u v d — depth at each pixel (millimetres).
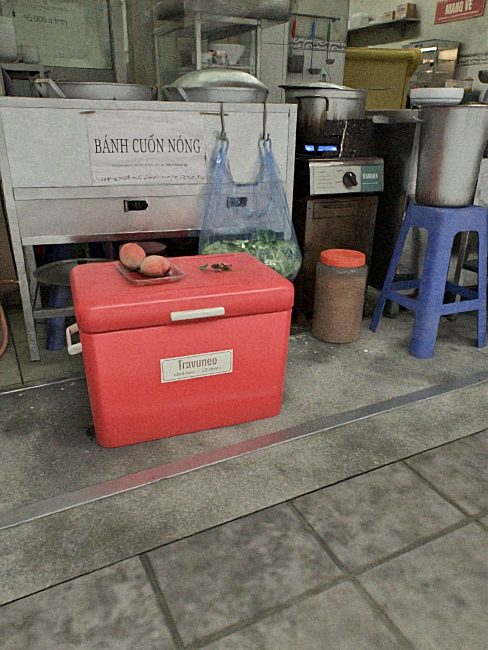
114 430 1163
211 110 1468
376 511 1008
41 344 1705
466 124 1464
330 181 1696
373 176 1761
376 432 1257
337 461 1149
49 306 1647
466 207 1594
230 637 761
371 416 1323
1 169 1363
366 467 1131
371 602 823
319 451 1182
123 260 1234
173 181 1509
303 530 958
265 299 1160
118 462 1135
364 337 1797
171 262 1332
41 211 1434
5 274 1998
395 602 821
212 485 1068
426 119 1526
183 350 1142
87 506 1008
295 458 1156
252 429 1260
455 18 5239
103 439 1173
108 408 1136
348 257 1668
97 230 1498
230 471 1111
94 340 1063
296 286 1858
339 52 4217
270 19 2478
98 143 1411
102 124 1397
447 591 842
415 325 1648
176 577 858
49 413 1316
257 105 1502
